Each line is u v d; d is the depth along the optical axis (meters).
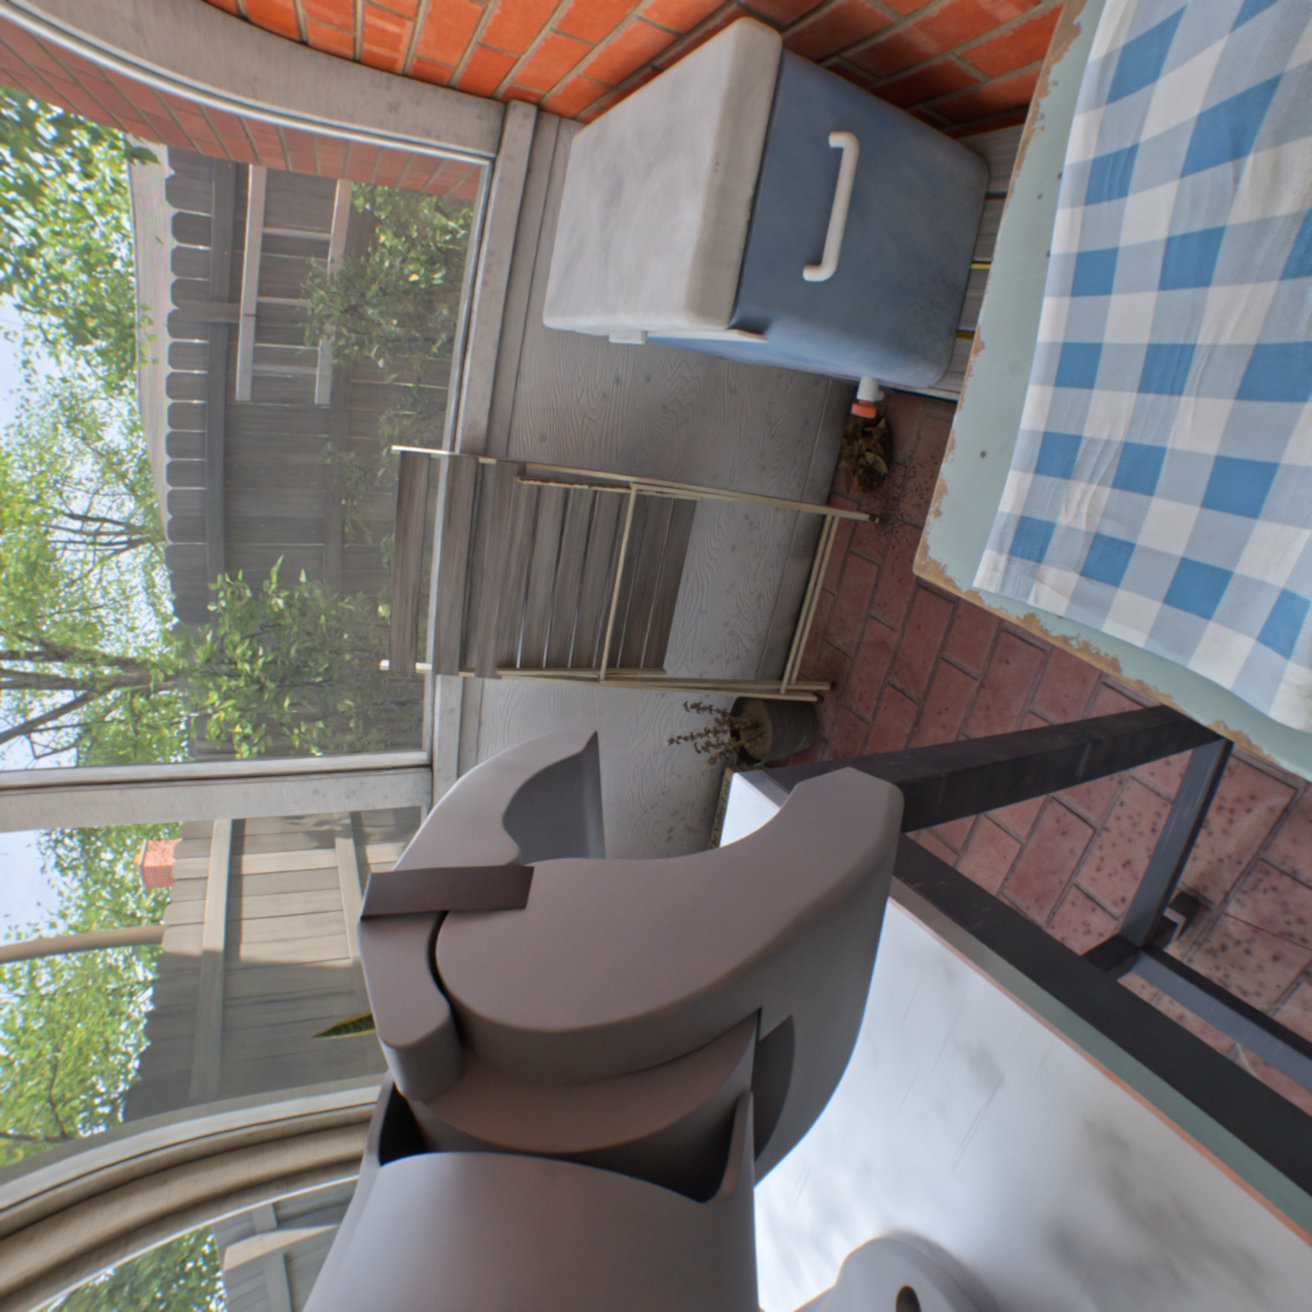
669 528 1.289
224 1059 1.536
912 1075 0.244
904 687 1.353
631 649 1.367
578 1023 0.091
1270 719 0.146
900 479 1.344
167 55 0.749
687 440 1.340
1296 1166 0.155
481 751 1.441
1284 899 0.733
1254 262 0.143
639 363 1.231
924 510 1.294
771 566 1.562
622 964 0.102
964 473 0.234
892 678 1.382
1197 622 0.161
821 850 0.130
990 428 0.222
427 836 0.135
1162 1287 0.162
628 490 1.208
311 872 1.426
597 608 1.303
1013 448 0.214
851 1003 0.140
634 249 0.689
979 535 0.229
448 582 1.202
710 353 1.036
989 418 0.222
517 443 1.201
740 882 0.121
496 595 1.229
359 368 3.062
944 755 0.415
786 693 1.458
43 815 1.070
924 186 0.641
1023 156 0.196
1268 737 0.146
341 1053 1.700
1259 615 0.144
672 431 1.319
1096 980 0.218
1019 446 0.211
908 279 0.682
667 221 0.624
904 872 0.285
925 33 0.567
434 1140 0.094
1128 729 0.509
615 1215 0.073
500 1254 0.066
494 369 1.100
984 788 0.413
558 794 0.174
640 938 0.108
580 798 0.184
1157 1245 0.162
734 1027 0.104
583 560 1.252
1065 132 0.183
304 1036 1.618
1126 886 0.924
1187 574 0.163
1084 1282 0.179
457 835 0.136
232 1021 1.497
